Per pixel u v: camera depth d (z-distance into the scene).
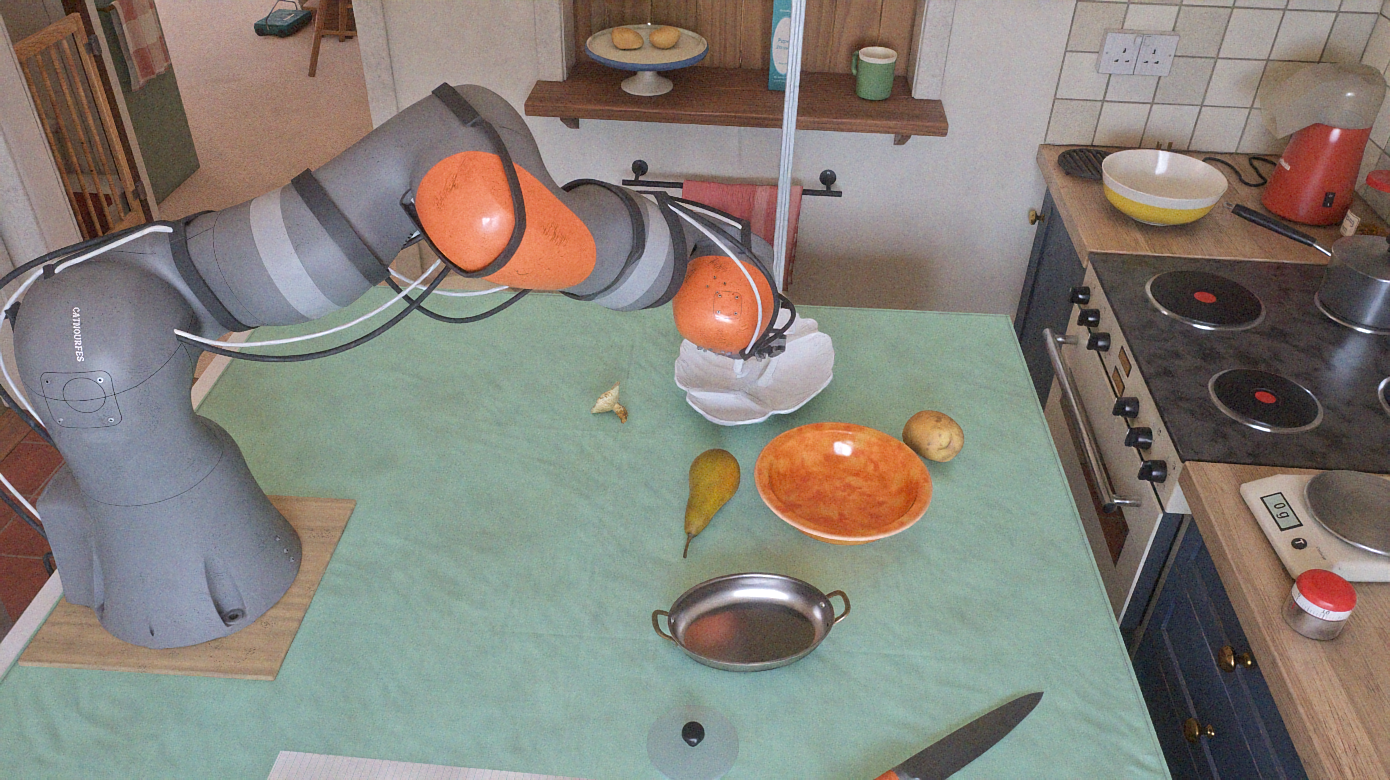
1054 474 1.512
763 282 1.309
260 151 4.419
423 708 1.169
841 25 2.367
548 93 2.288
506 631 1.260
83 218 3.489
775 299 1.208
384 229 1.071
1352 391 1.604
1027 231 2.479
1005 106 2.308
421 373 1.685
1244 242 1.984
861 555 1.374
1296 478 1.378
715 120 2.226
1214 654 1.416
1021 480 1.500
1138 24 2.176
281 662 1.210
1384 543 1.265
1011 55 2.242
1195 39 2.183
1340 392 1.601
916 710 1.179
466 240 1.001
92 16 3.436
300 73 5.172
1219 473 1.439
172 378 1.065
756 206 2.382
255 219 1.031
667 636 1.210
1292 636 1.207
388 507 1.431
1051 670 1.228
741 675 1.214
